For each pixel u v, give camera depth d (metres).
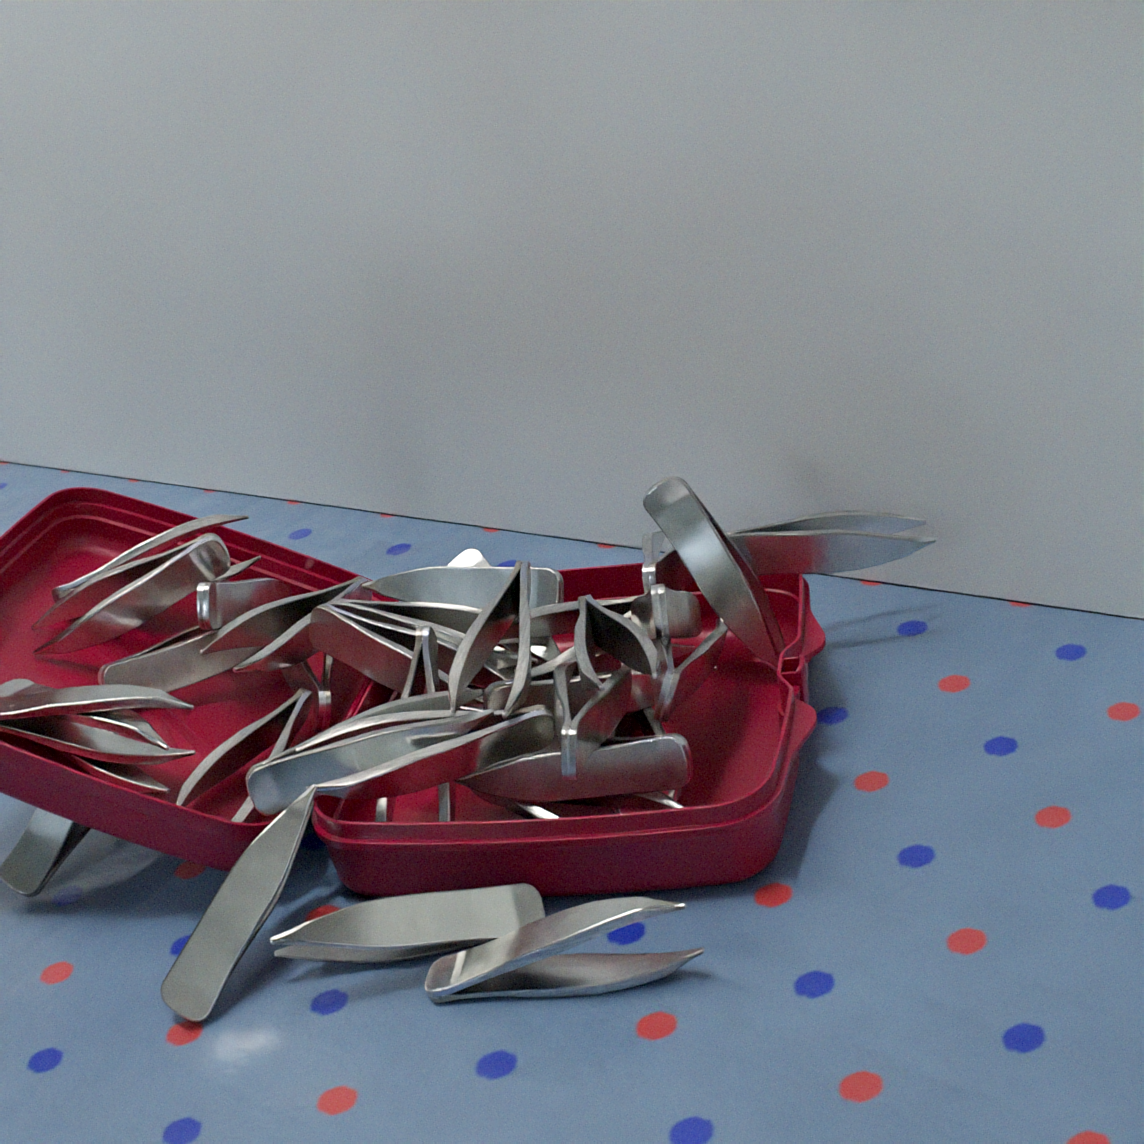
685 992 0.449
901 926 0.457
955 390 0.580
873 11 0.534
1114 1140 0.370
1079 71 0.502
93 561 0.641
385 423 0.752
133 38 0.738
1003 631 0.587
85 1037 0.472
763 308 0.612
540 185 0.645
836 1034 0.423
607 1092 0.420
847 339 0.597
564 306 0.664
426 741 0.507
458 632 0.574
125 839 0.516
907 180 0.555
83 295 0.840
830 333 0.600
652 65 0.592
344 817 0.531
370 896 0.514
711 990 0.448
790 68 0.561
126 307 0.823
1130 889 0.450
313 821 0.512
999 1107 0.388
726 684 0.587
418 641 0.540
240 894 0.478
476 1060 0.439
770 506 0.649
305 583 0.643
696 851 0.480
